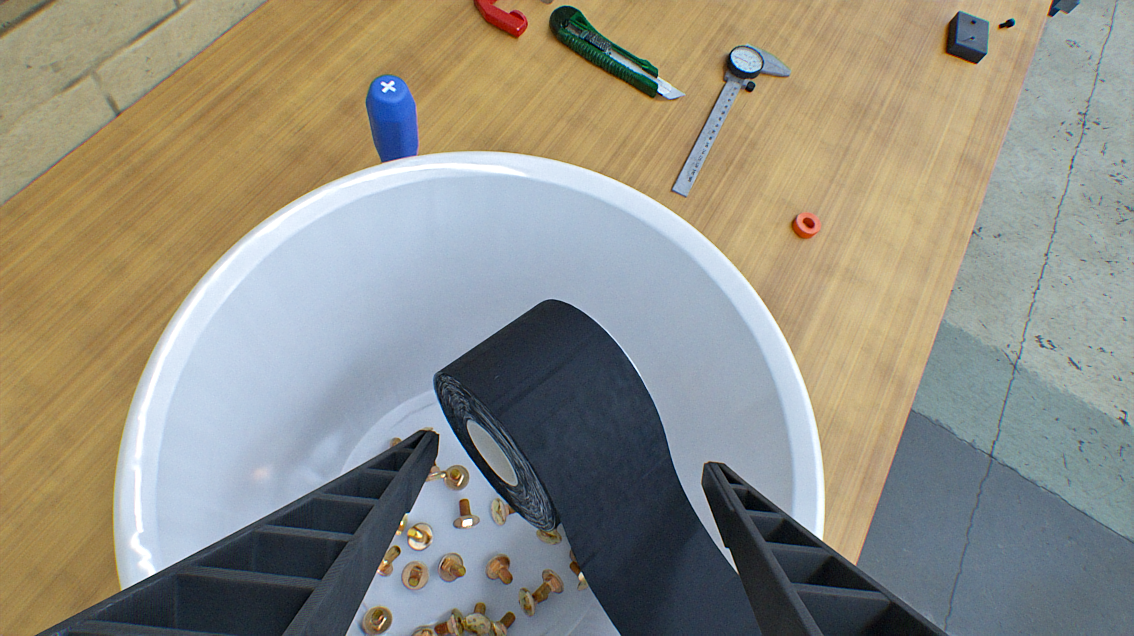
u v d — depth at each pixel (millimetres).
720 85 734
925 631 100
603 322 411
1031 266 1872
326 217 303
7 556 447
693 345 355
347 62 668
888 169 718
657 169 671
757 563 119
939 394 1651
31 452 476
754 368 313
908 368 616
